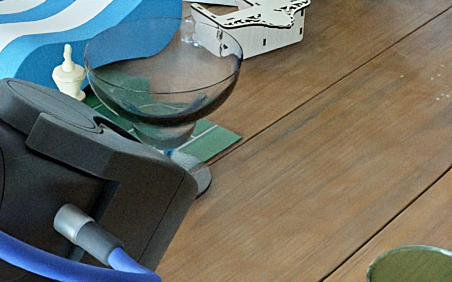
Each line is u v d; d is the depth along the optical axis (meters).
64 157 0.352
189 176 0.418
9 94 0.362
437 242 0.728
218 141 0.831
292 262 0.706
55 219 0.357
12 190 0.336
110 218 0.380
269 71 0.938
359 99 0.899
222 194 0.772
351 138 0.844
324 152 0.825
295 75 0.932
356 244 0.725
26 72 0.801
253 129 0.852
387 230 0.739
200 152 0.817
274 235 0.731
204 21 0.936
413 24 1.031
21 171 0.341
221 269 0.698
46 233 0.357
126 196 0.381
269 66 0.946
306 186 0.784
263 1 0.954
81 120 0.381
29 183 0.342
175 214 0.424
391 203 0.768
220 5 1.055
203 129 0.846
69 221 0.355
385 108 0.887
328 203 0.766
